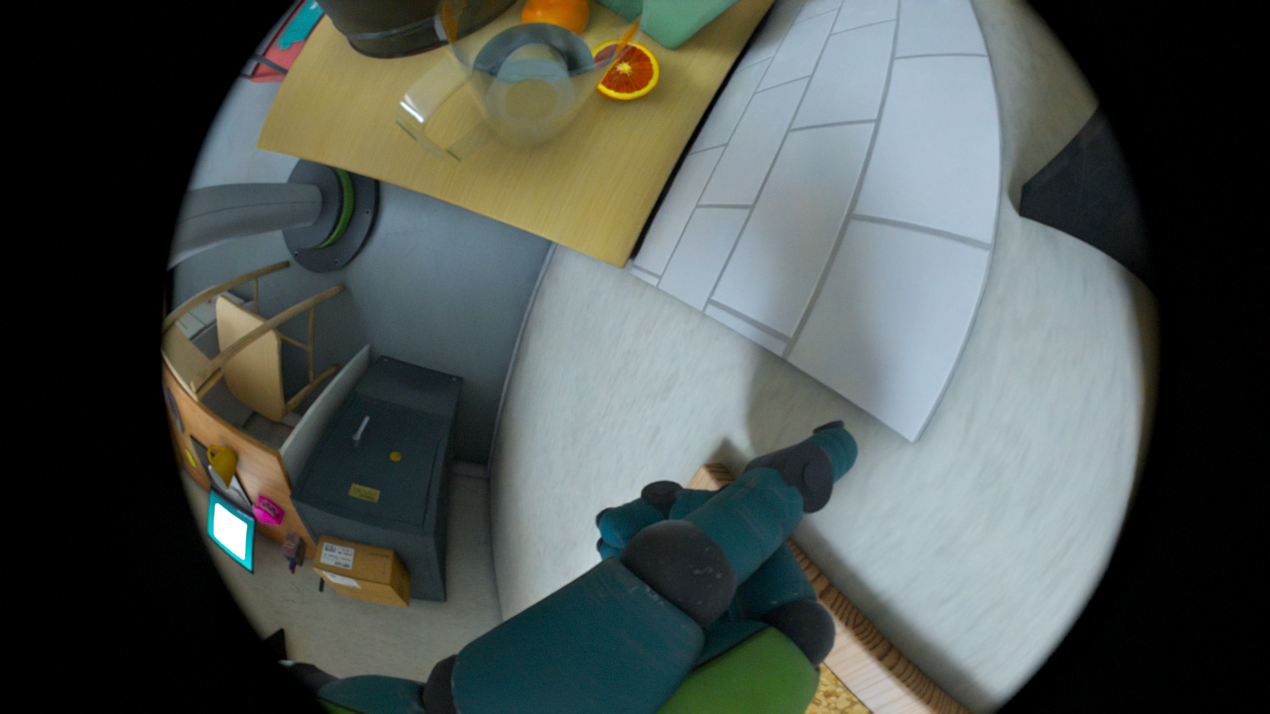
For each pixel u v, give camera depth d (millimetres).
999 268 58
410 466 554
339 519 286
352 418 522
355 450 455
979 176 58
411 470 546
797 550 97
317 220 440
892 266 94
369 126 121
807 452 55
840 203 121
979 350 64
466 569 717
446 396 904
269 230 229
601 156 247
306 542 256
